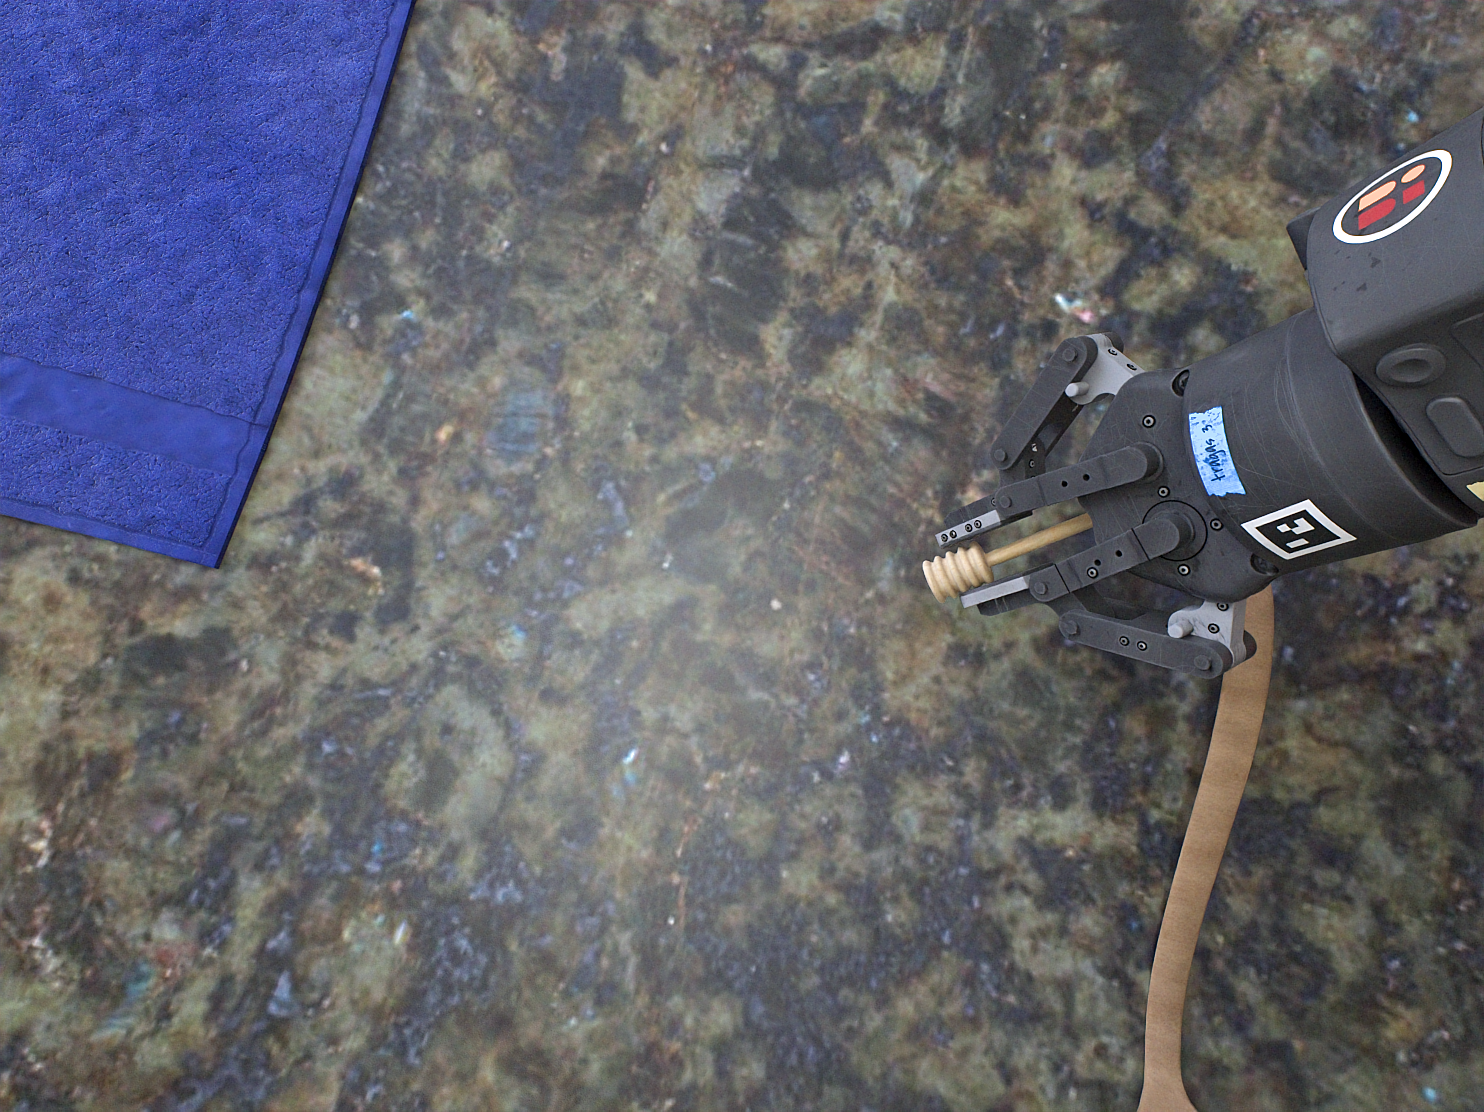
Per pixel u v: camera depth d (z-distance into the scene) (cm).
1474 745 44.9
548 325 47.7
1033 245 48.4
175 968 43.3
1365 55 49.7
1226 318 47.8
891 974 43.3
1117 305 47.9
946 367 47.5
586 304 47.9
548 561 46.0
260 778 44.5
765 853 44.0
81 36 49.1
